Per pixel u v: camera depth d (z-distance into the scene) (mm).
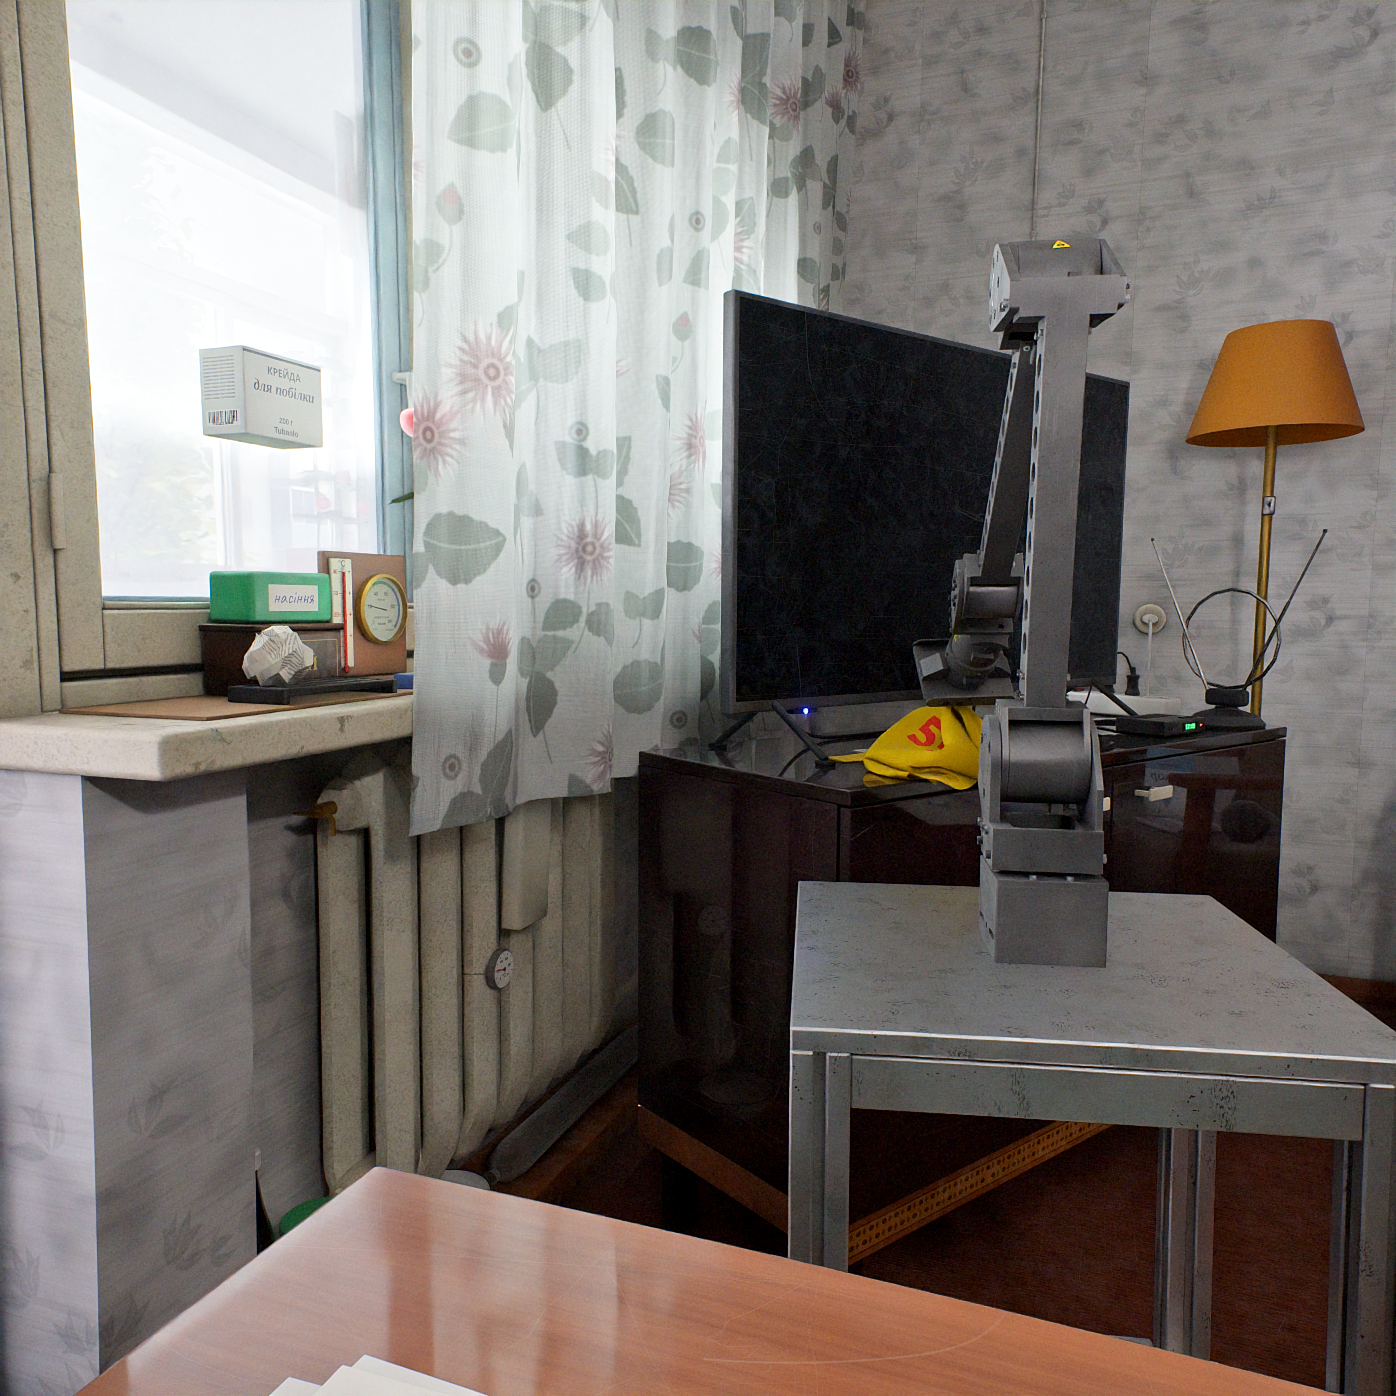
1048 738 882
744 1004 1439
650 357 1558
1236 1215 1706
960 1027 729
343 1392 239
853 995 786
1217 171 2608
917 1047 719
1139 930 949
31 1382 998
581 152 1371
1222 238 2615
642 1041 1626
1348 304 2537
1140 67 2649
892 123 2862
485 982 1541
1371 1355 706
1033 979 823
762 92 1959
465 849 1512
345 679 1204
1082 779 875
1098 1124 1674
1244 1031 729
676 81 1664
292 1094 1375
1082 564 1988
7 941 967
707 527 1878
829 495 1574
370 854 1451
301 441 1206
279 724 990
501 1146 1699
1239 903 1905
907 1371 255
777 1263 295
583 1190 1762
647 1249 301
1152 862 1713
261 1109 1327
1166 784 1722
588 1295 282
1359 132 2505
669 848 1549
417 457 1171
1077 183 2717
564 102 1359
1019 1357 261
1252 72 2569
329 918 1363
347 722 1075
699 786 1488
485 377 1221
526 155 1343
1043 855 858
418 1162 1418
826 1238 737
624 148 1520
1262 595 2439
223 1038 1078
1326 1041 715
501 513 1247
